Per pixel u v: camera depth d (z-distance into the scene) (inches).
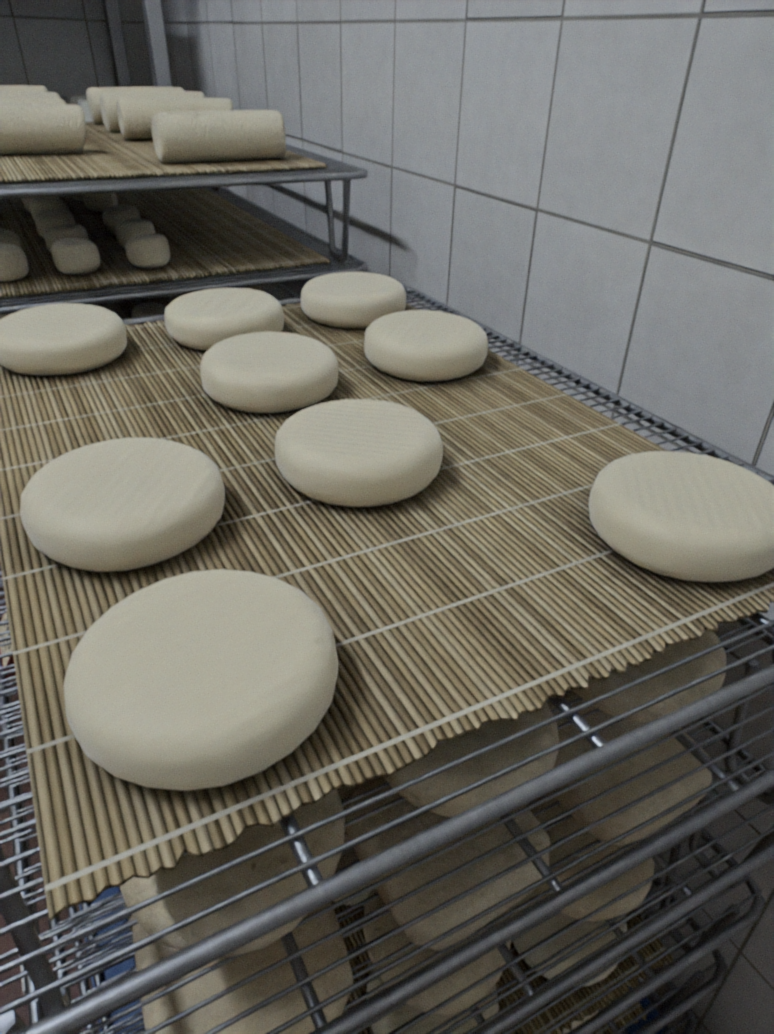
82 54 66.01
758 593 14.50
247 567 14.82
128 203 46.42
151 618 11.63
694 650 17.59
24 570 14.59
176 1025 14.23
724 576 14.28
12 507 16.51
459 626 13.46
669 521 14.31
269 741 10.12
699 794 15.75
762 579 14.87
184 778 9.87
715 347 22.11
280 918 9.19
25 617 13.42
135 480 15.28
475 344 23.07
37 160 32.07
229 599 12.05
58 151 33.61
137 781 10.05
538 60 25.71
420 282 36.49
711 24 19.81
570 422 20.90
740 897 27.11
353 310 26.56
